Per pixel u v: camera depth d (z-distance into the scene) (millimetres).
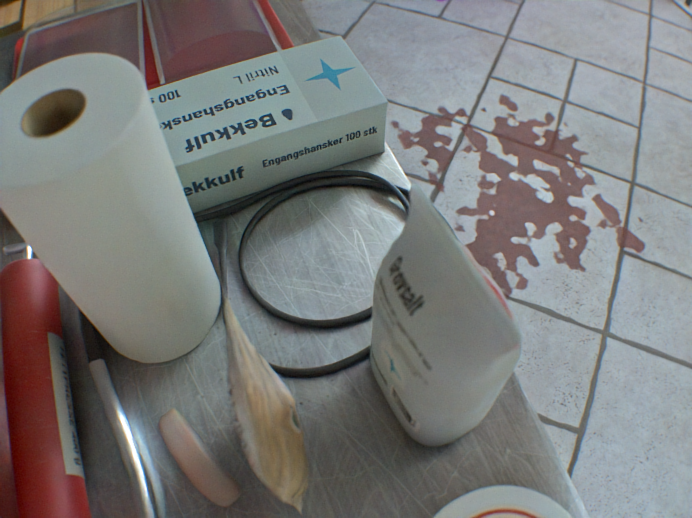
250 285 479
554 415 692
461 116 986
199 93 524
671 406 691
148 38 668
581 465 655
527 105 1005
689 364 726
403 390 355
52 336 417
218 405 429
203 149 483
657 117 999
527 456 404
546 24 1158
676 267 811
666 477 639
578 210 872
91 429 416
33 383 381
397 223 522
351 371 444
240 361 281
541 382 717
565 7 1202
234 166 503
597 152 942
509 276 806
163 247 352
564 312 773
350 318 462
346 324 467
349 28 1139
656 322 761
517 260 821
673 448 659
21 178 261
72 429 386
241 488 394
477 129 972
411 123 976
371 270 494
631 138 964
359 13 1169
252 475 399
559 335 753
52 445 361
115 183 286
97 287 342
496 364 282
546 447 407
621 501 627
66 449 367
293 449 341
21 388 377
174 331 419
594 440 672
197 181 499
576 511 380
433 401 325
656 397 699
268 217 527
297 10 717
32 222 283
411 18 1158
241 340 317
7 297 421
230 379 310
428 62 1072
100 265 324
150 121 302
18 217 283
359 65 543
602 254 826
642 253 826
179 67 631
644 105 1018
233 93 523
